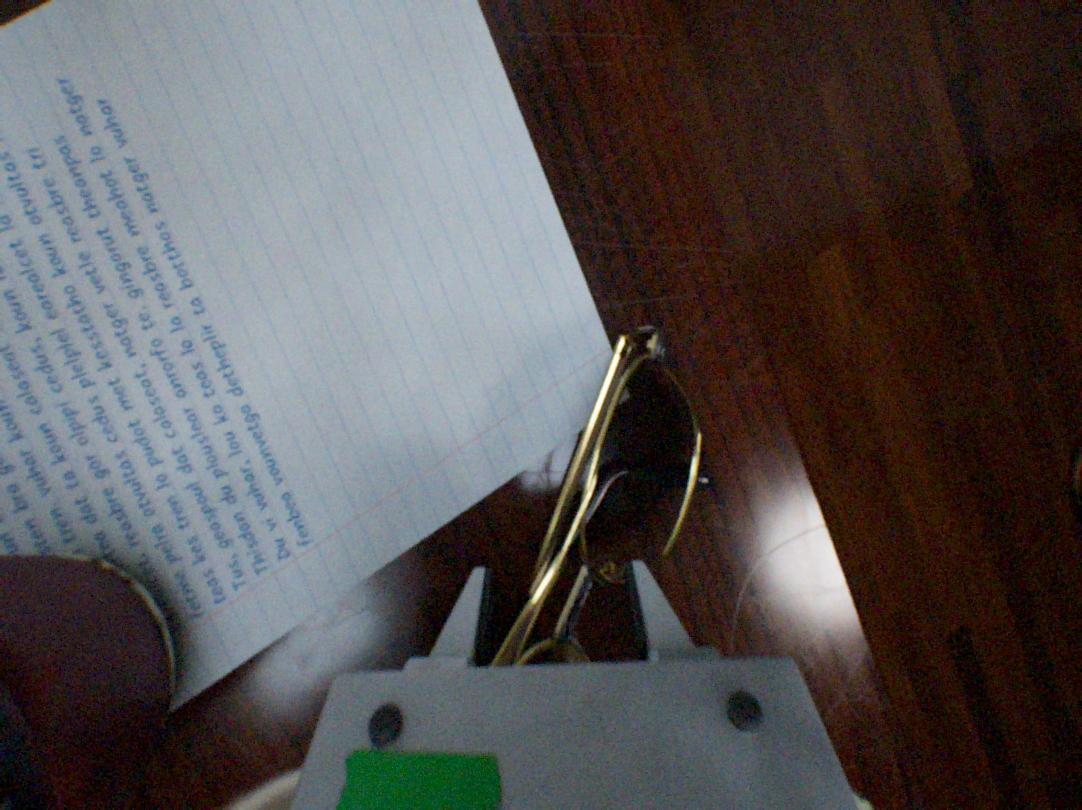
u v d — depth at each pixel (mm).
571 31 171
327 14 160
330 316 164
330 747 91
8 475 153
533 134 171
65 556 147
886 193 1133
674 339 181
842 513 1153
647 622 135
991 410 1196
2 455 153
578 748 89
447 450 171
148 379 157
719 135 1072
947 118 1145
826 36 1096
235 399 161
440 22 165
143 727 129
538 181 171
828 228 1117
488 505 174
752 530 188
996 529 1213
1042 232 1194
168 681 153
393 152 164
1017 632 1235
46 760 98
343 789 85
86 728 108
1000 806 1251
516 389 173
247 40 157
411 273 167
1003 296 1187
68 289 153
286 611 166
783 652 193
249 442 162
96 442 156
